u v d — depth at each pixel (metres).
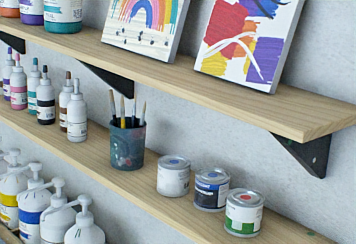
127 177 1.309
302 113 0.933
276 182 1.172
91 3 1.554
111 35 1.344
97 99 1.623
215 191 1.155
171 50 1.199
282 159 1.149
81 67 1.655
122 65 1.177
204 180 1.152
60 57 1.734
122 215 1.640
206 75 1.135
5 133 2.149
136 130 1.307
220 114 1.258
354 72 0.989
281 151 1.147
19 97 1.704
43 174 1.973
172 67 1.183
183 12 1.191
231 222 1.084
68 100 1.523
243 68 1.062
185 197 1.228
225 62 1.095
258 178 1.208
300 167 1.118
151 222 1.538
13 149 1.786
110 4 1.358
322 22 1.018
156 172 1.343
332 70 1.021
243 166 1.235
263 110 0.938
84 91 1.668
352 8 0.968
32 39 1.431
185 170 1.216
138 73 1.128
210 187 1.152
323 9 1.011
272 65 1.017
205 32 1.142
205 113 1.294
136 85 1.471
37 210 1.690
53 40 1.378
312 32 1.038
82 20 1.604
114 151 1.332
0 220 1.845
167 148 1.424
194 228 1.105
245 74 1.057
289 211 1.161
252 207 1.062
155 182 1.291
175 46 1.204
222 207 1.177
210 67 1.120
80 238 1.507
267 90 1.018
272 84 1.015
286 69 1.098
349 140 1.022
